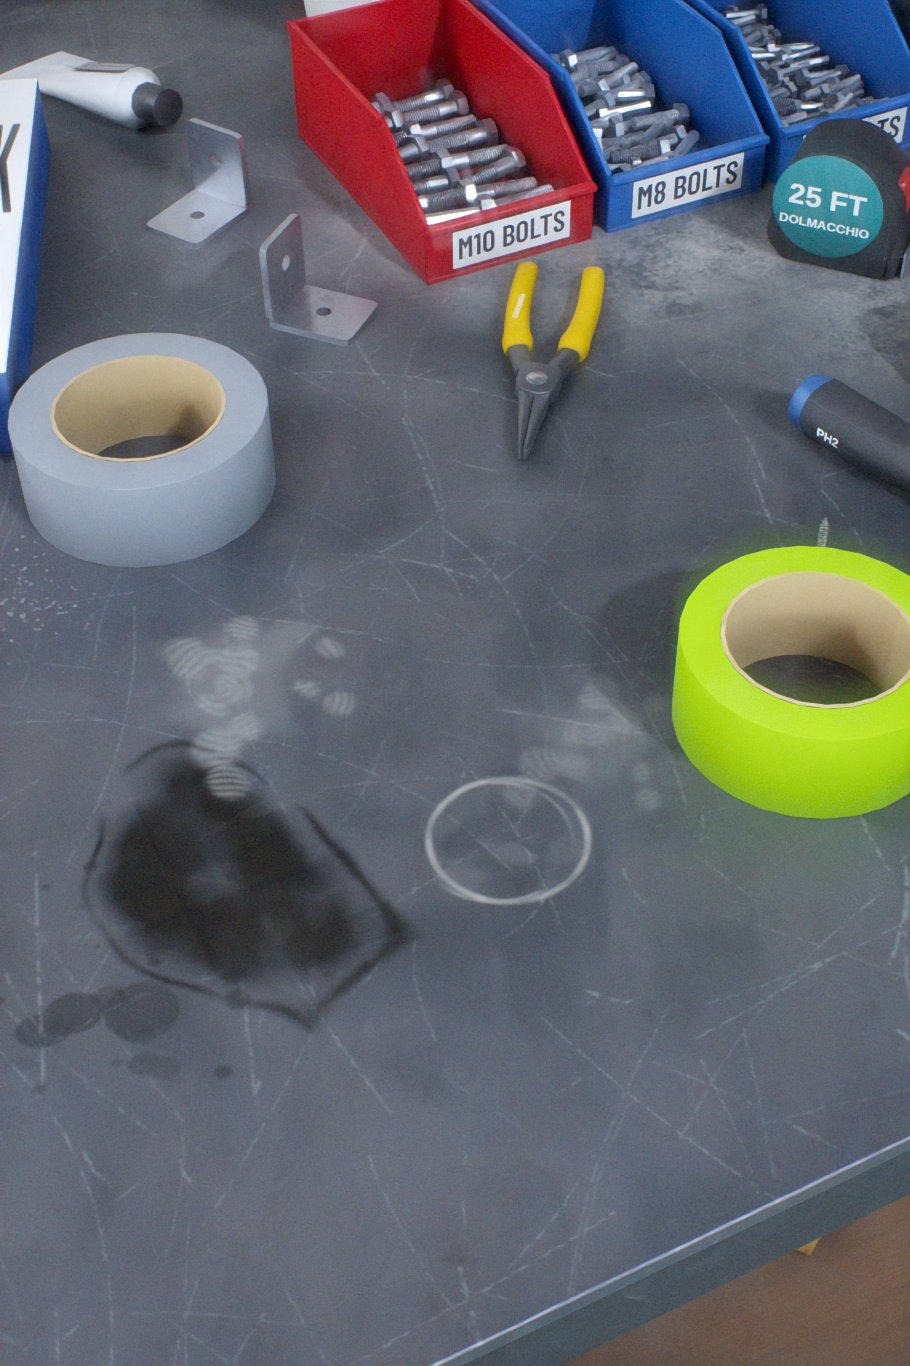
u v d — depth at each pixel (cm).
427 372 98.9
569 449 94.1
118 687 82.7
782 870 74.8
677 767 78.8
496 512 90.7
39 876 75.2
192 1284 62.7
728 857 75.4
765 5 124.3
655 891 74.2
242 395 89.7
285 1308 62.1
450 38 115.9
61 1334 61.5
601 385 97.9
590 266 105.8
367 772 78.9
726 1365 125.3
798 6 120.9
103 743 80.3
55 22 128.0
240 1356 60.9
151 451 94.5
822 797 75.8
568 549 88.7
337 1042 69.4
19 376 95.3
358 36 113.8
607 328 101.5
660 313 102.4
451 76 117.6
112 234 108.9
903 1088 67.7
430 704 81.7
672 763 79.0
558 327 101.6
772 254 106.4
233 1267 63.1
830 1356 125.7
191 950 72.4
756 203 110.3
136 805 77.8
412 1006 70.5
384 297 103.9
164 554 87.8
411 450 94.2
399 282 105.0
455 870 75.1
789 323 101.6
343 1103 67.6
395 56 115.9
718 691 75.3
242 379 90.6
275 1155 66.1
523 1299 62.2
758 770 75.7
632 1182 65.2
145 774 79.0
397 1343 61.1
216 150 108.4
